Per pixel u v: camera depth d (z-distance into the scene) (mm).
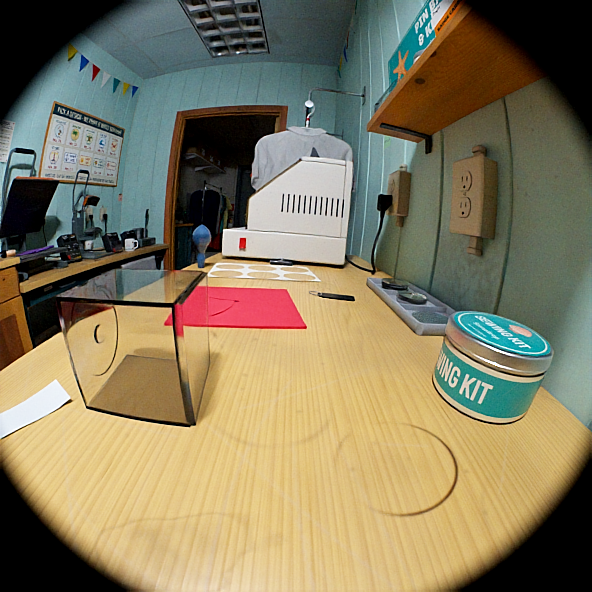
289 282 508
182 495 85
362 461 117
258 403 163
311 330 291
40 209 966
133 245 1809
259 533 73
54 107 908
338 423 148
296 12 1069
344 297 426
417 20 314
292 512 86
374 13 608
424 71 211
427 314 364
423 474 103
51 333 1308
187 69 1865
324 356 234
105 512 60
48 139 999
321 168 645
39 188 855
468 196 287
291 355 232
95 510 58
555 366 153
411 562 53
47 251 931
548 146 144
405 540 65
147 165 2178
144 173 2201
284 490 98
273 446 127
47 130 950
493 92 189
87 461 82
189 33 1231
